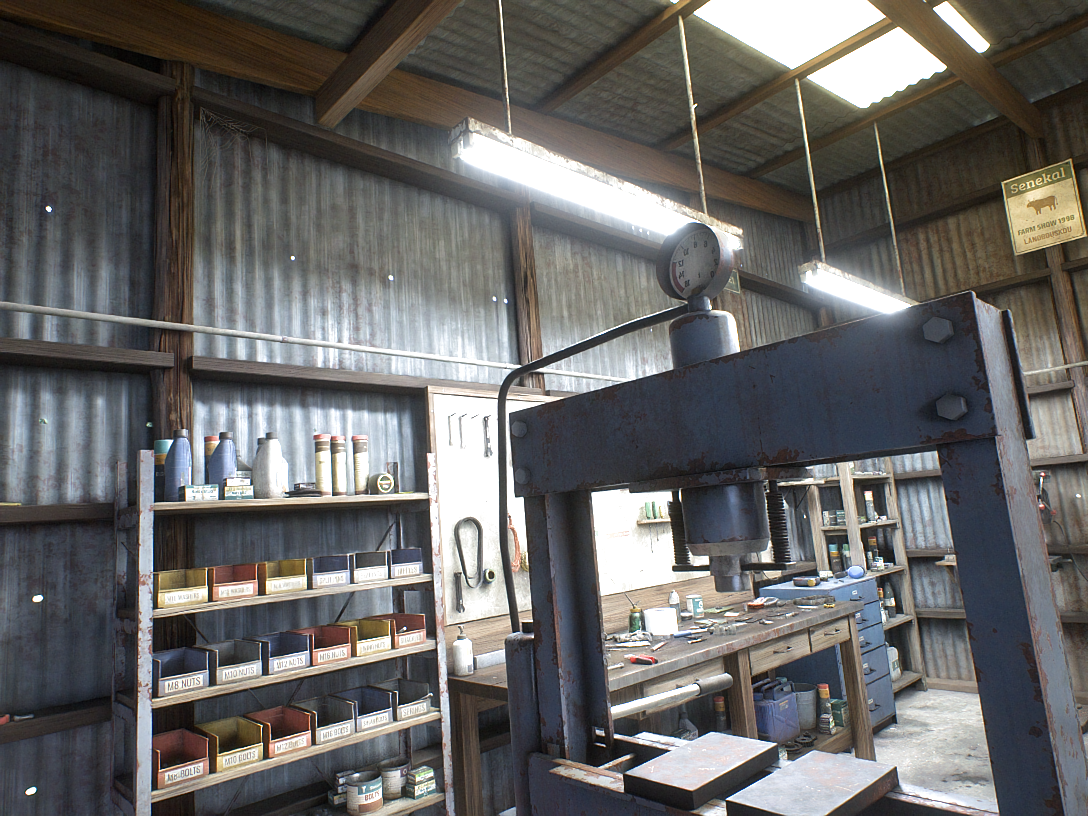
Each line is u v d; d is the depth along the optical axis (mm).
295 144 2972
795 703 3848
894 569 5245
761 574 4627
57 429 2281
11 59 2337
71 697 2181
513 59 3476
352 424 2990
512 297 3748
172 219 2509
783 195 5818
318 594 2296
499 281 3708
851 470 5378
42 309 2161
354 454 2622
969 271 5386
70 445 2284
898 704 4981
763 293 5576
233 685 2076
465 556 3045
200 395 2594
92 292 2412
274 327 2822
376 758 2801
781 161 5259
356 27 3045
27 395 2243
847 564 5053
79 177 2441
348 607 2841
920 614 5377
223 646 2291
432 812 2925
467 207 3652
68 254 2381
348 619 2834
